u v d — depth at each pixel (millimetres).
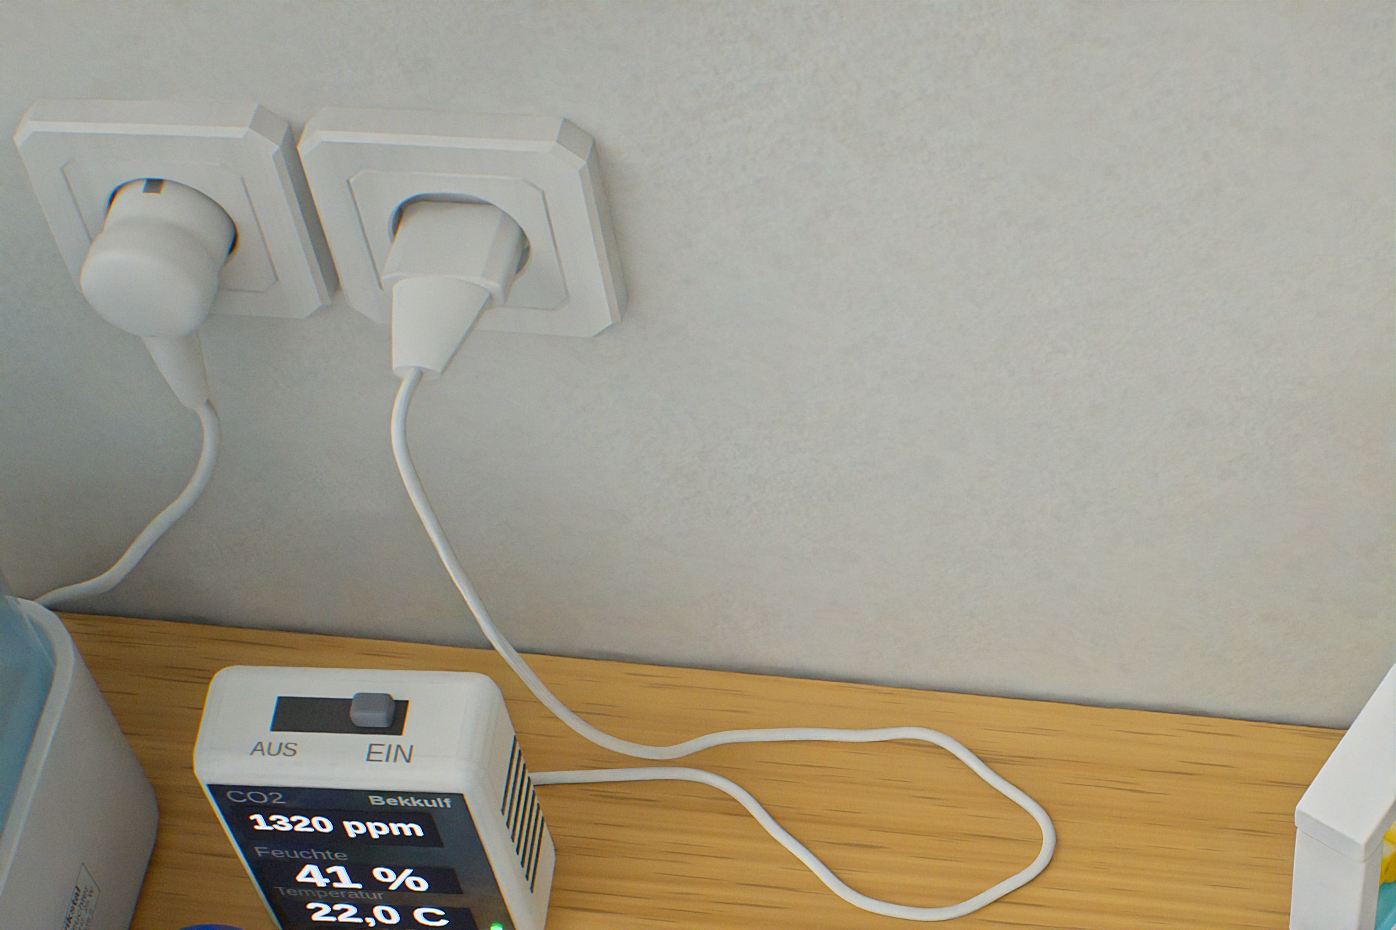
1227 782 947
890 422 847
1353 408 818
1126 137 732
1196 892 926
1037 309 795
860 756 951
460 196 775
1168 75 711
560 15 711
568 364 837
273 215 772
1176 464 850
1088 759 951
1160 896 926
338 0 712
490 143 741
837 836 936
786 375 832
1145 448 845
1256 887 927
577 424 863
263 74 739
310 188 764
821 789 944
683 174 760
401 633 976
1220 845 935
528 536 917
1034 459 855
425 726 826
